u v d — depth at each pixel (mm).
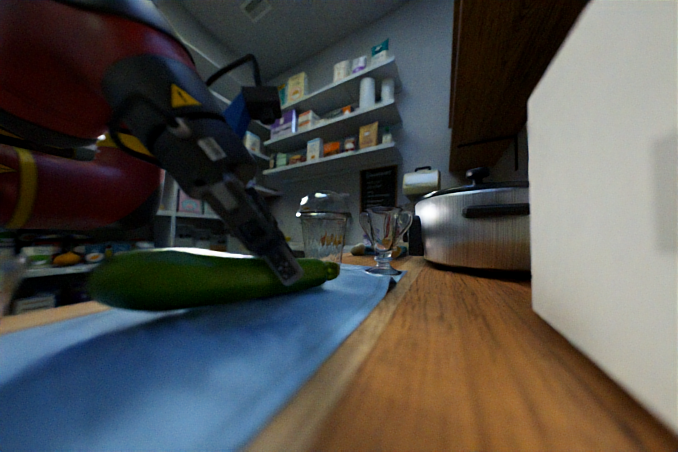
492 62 501
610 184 80
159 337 116
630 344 72
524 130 778
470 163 1211
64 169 315
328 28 1806
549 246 126
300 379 85
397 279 274
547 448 60
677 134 57
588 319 92
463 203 302
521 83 568
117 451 56
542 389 83
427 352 107
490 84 574
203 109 164
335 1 1594
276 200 2278
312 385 83
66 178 312
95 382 81
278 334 122
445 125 1410
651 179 64
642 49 67
